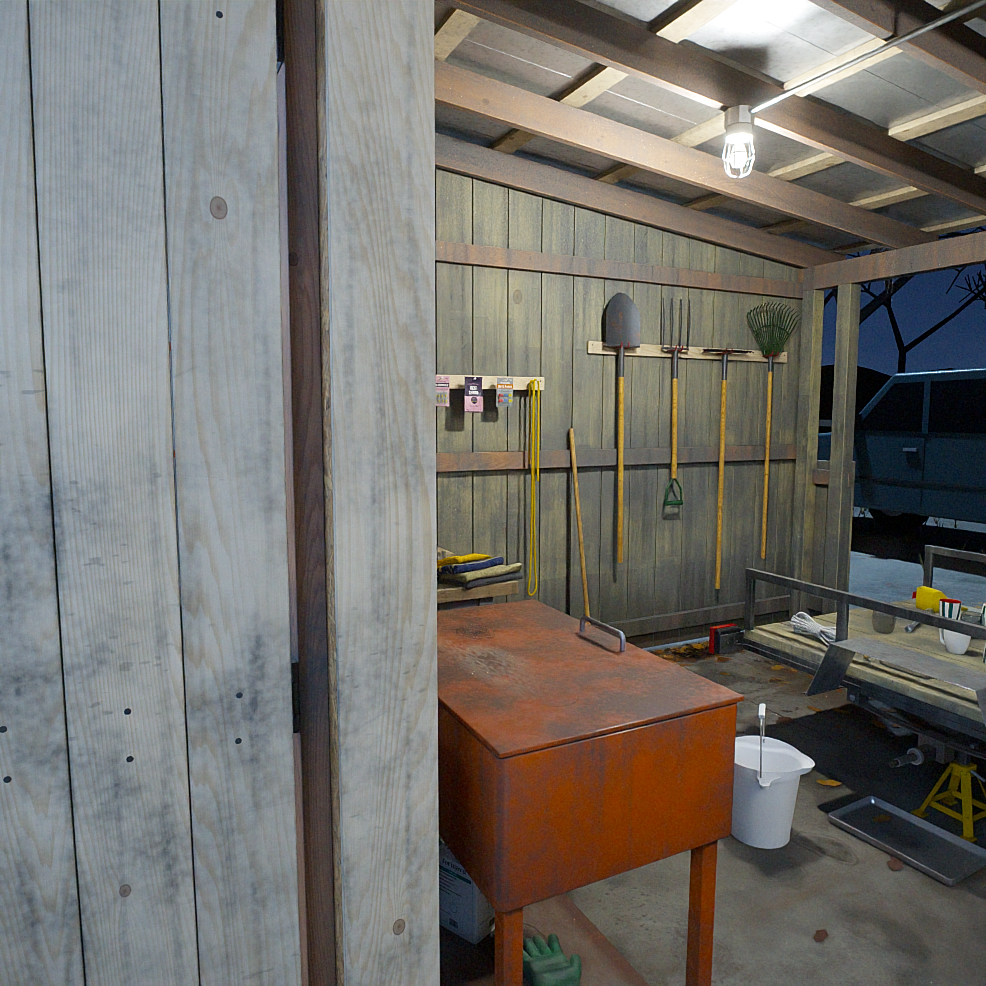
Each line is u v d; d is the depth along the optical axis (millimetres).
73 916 867
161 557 872
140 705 877
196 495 882
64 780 850
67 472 823
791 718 3326
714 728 1312
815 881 2158
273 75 874
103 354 827
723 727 1322
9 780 826
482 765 1168
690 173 3261
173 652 888
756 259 4376
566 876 1193
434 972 1066
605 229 3883
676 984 1766
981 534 8748
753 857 2279
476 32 2536
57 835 852
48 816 846
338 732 976
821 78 2264
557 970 1576
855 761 2909
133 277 832
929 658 2298
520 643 1641
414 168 943
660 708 1280
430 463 991
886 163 2952
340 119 896
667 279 4046
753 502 4545
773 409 4550
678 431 4226
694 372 4240
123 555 855
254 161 874
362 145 911
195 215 853
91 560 841
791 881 2159
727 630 3035
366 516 957
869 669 2568
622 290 3964
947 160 3173
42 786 841
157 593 874
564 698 1325
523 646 1620
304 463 972
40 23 772
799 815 2518
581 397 3909
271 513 921
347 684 967
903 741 3085
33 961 853
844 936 1926
